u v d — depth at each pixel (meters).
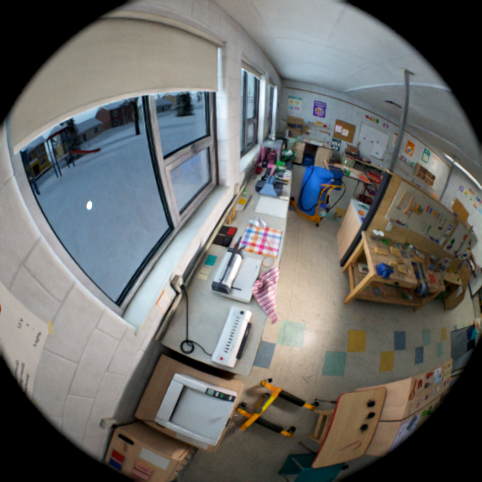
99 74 0.220
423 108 0.750
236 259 1.243
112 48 0.168
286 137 4.611
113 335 0.548
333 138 4.508
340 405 0.657
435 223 1.138
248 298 1.082
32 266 0.201
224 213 1.766
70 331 0.322
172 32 0.318
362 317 1.728
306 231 2.873
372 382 1.051
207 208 1.425
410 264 1.375
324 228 2.940
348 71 1.274
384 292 1.681
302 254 2.516
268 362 1.482
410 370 0.903
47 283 0.254
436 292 1.138
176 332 0.946
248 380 1.344
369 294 1.707
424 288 1.118
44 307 0.230
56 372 0.188
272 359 1.504
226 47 0.706
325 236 2.793
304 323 1.778
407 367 0.968
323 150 4.374
